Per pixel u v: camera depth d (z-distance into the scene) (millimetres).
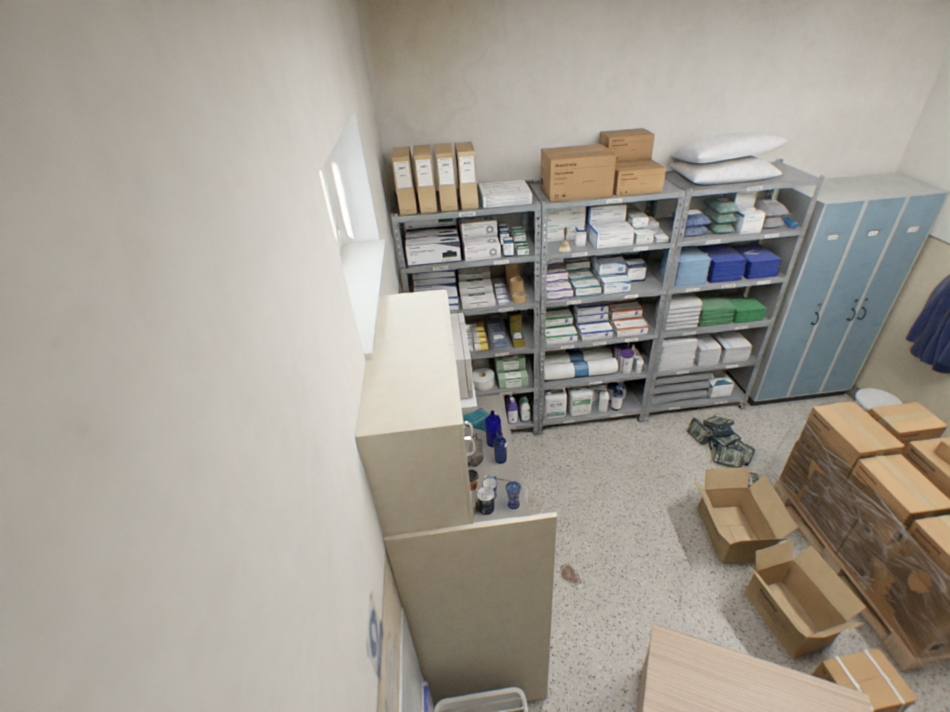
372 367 1665
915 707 2513
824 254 3506
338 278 1422
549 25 2917
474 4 2812
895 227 3452
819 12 3065
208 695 532
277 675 711
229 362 669
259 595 681
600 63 3067
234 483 644
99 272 436
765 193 3716
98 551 399
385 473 1500
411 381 1593
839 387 4330
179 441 530
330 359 1222
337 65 1826
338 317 1364
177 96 611
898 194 3348
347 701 1042
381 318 1926
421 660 2187
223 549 597
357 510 1331
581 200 3065
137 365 474
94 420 410
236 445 662
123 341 458
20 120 371
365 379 1613
